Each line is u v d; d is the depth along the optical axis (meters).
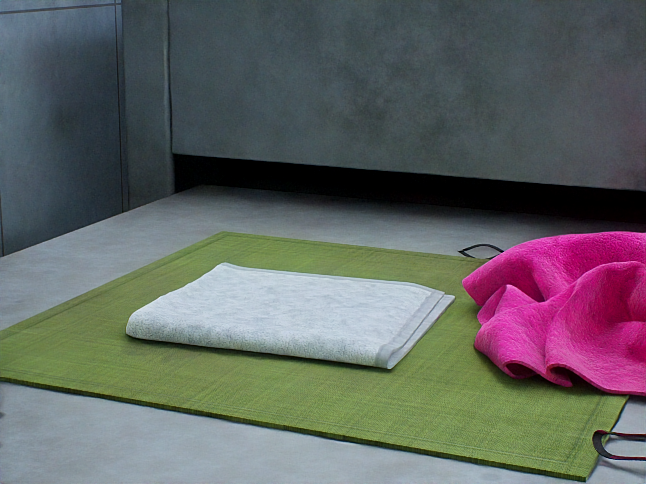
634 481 0.518
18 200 1.107
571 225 0.989
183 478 0.519
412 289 0.765
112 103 1.235
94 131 1.210
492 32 0.956
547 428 0.568
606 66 0.927
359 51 1.003
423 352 0.672
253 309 0.720
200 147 1.082
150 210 1.037
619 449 0.551
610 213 1.037
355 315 0.709
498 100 0.966
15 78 1.086
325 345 0.650
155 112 1.092
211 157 1.167
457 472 0.526
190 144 1.085
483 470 0.528
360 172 1.109
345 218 1.010
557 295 0.682
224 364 0.651
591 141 0.944
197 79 1.068
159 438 0.560
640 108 0.924
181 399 0.601
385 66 0.997
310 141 1.038
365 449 0.549
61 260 0.873
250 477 0.520
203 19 1.053
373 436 0.557
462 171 0.991
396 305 0.730
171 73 1.077
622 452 0.548
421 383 0.625
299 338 0.656
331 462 0.535
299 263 0.857
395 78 0.996
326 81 1.021
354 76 1.010
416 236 0.949
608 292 0.681
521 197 1.126
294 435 0.564
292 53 1.027
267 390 0.614
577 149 0.950
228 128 1.067
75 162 1.184
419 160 1.003
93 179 1.216
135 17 1.079
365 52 1.001
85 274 0.836
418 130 0.998
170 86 1.081
